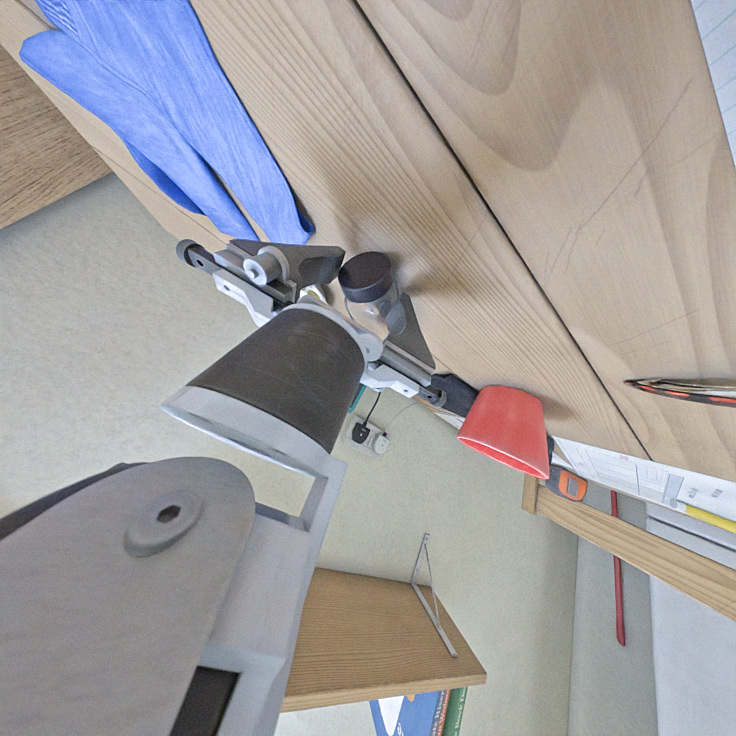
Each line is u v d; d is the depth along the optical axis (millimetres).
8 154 252
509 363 200
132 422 338
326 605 382
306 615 348
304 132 107
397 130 88
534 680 820
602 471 343
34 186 283
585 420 224
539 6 53
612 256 90
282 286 94
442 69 69
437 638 444
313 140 108
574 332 133
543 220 90
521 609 827
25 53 127
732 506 230
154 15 90
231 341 421
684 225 72
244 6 78
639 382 139
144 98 129
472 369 251
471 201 97
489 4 56
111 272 345
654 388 130
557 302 121
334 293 254
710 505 255
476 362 231
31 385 292
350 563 495
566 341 143
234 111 113
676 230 74
